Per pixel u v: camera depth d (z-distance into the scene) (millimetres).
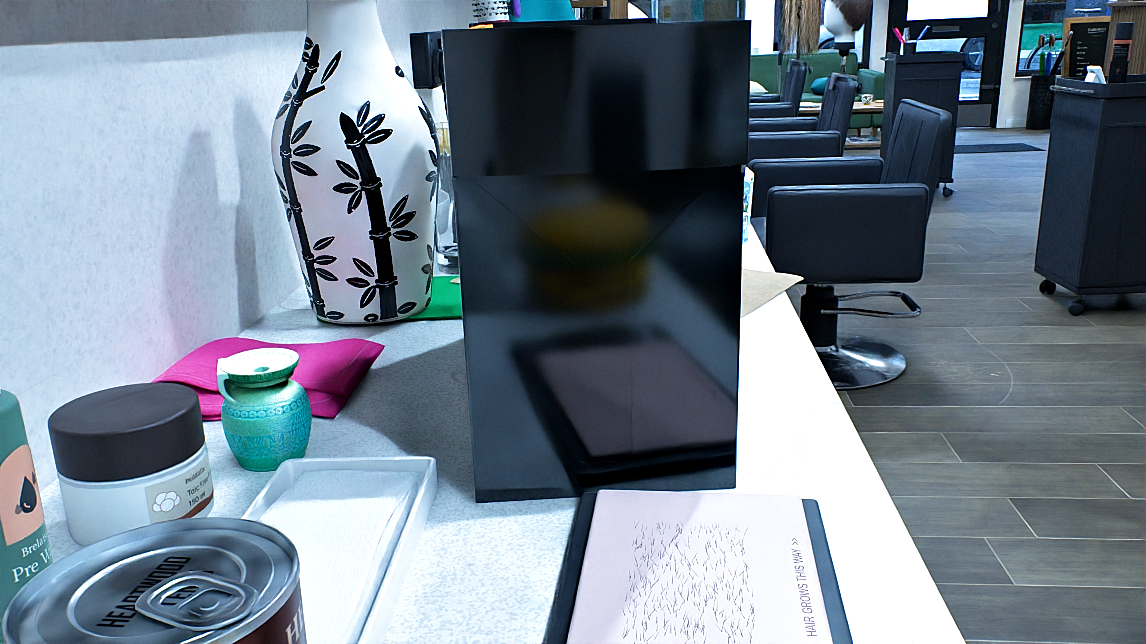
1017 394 3027
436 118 1721
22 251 581
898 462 2604
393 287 872
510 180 502
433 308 924
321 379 721
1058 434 2744
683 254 520
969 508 2358
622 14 6786
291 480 573
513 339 528
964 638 1882
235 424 592
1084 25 8978
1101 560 2131
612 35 467
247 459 601
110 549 305
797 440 627
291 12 1022
